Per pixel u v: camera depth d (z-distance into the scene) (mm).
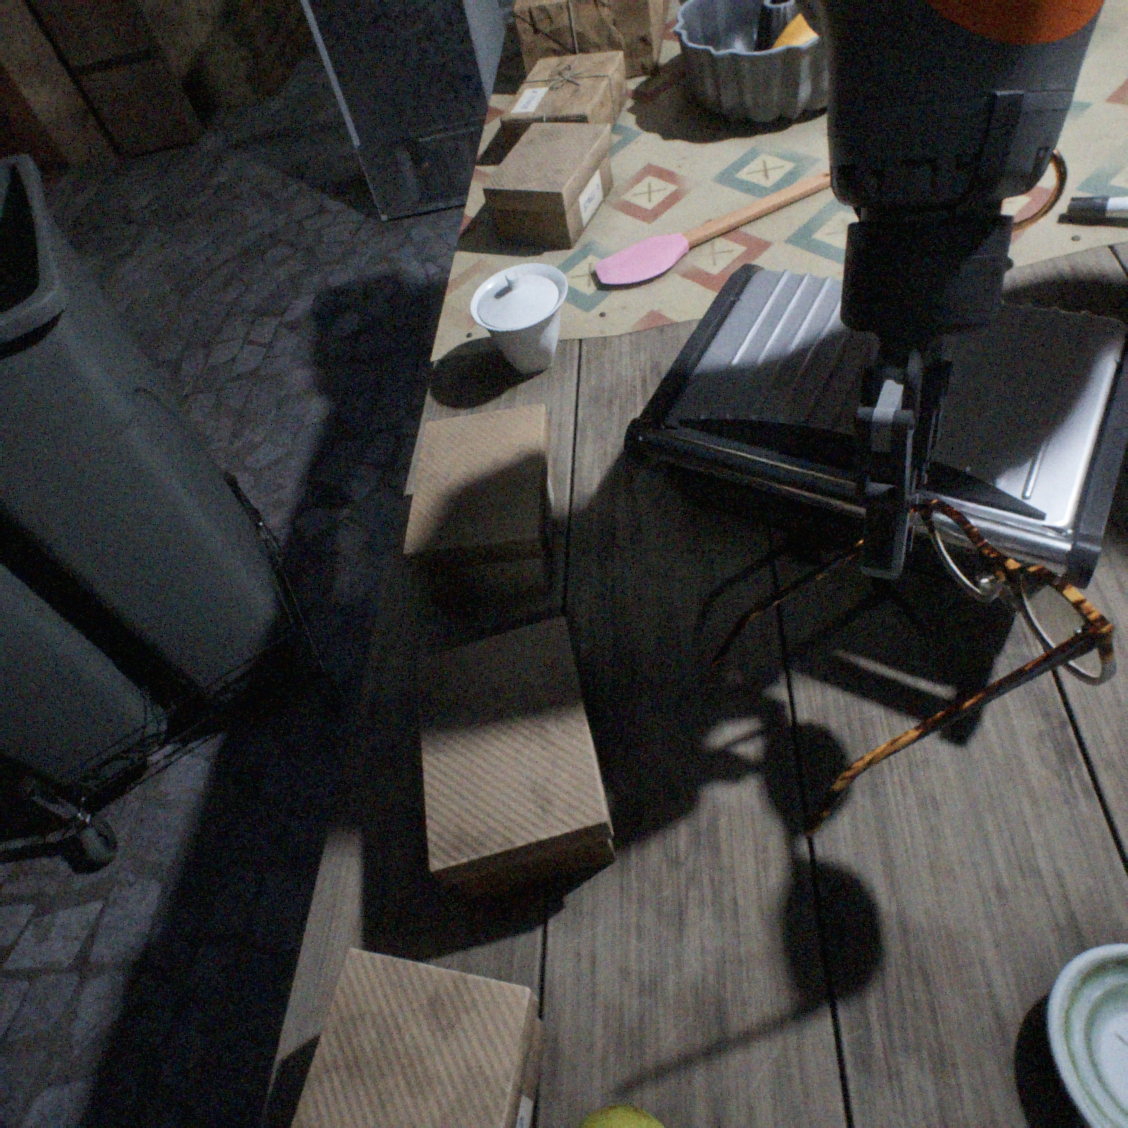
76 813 1433
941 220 366
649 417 585
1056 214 778
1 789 1653
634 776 537
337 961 508
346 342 2353
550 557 654
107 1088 1261
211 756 1587
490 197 925
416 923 511
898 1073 413
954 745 504
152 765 1607
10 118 3541
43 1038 1333
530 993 409
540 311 752
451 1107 384
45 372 1000
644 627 605
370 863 542
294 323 2483
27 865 1532
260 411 2243
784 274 657
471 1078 390
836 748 518
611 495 692
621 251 887
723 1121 417
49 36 3299
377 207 2681
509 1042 395
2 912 1486
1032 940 435
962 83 329
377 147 2532
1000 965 431
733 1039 437
